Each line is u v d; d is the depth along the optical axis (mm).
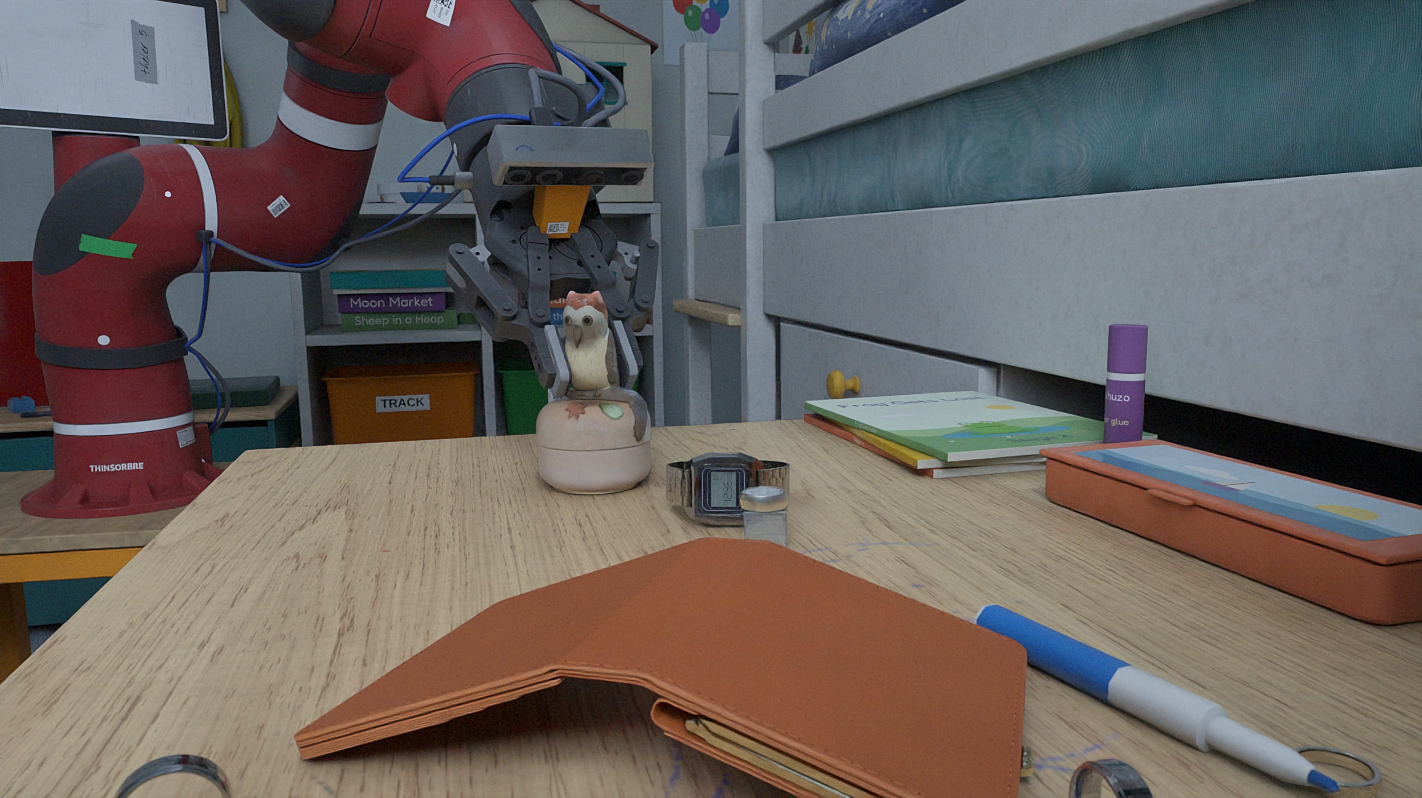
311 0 608
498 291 574
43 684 324
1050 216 738
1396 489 983
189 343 1118
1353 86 509
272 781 263
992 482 583
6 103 996
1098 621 368
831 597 305
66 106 1033
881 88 1016
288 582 421
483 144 632
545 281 584
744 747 229
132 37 1070
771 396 1473
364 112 1077
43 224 992
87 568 987
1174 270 613
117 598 404
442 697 251
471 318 2537
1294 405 529
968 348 867
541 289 583
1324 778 244
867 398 788
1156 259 628
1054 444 604
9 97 997
